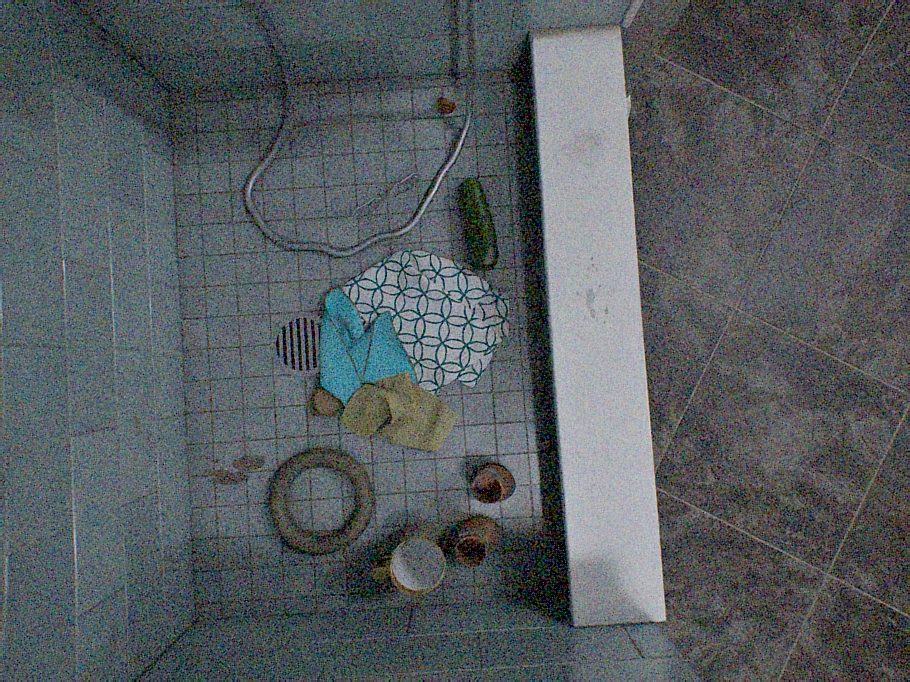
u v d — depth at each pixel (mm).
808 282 1237
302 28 800
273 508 902
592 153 835
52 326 637
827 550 1218
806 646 1211
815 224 1241
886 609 1213
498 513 926
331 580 924
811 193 1244
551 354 833
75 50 714
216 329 939
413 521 927
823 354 1232
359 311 929
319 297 940
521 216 943
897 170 1244
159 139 906
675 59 1255
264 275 941
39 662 597
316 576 924
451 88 950
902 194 1243
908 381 1229
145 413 815
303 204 945
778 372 1231
